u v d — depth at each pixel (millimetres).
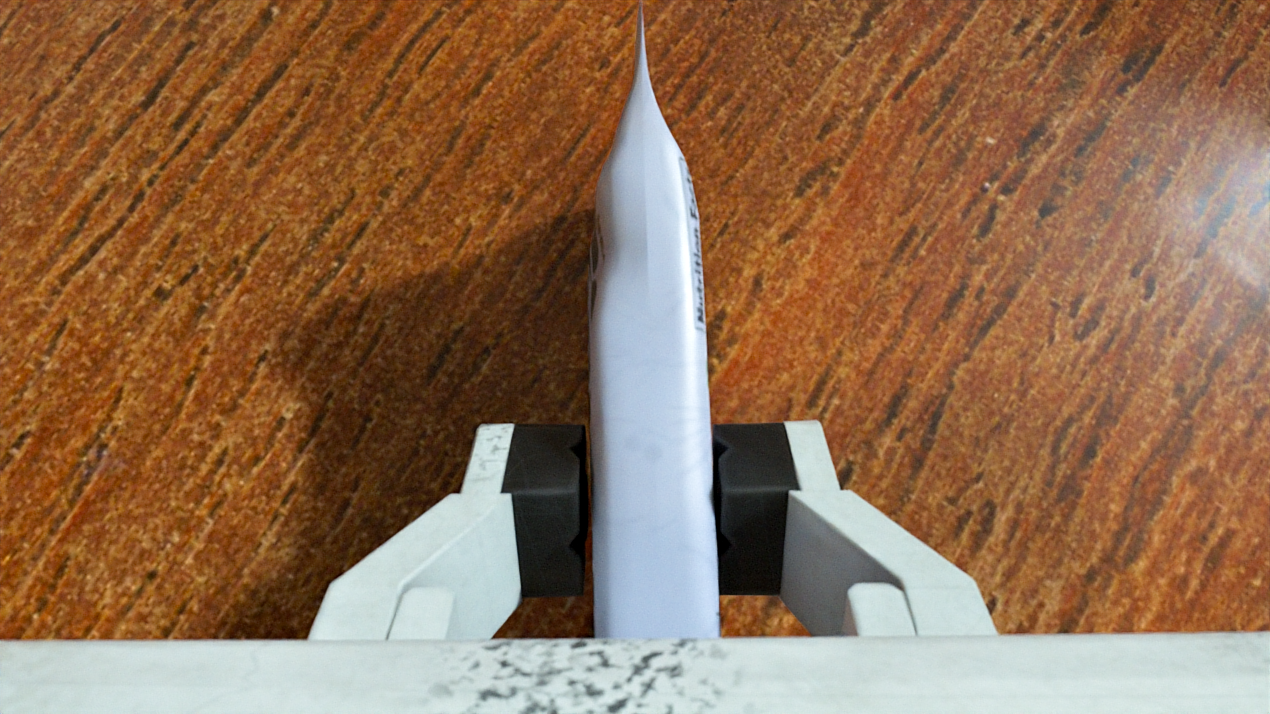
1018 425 173
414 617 94
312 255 175
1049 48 193
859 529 106
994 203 184
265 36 186
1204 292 181
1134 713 74
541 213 179
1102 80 192
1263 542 170
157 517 162
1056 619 165
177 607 159
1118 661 79
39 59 183
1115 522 170
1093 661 79
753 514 116
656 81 187
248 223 176
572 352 173
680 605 111
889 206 183
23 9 185
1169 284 182
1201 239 184
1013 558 167
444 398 170
